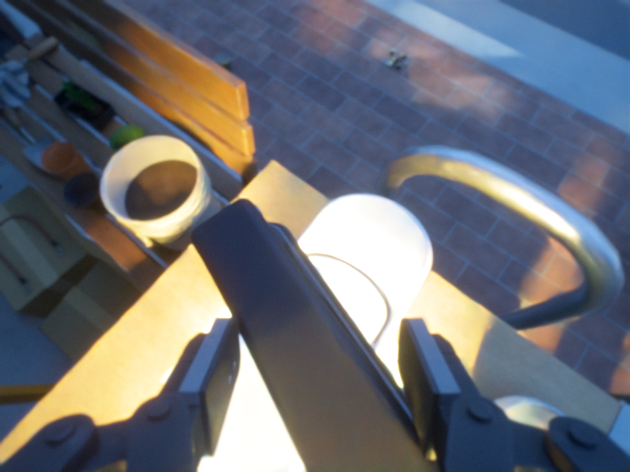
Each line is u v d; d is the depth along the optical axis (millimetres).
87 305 1086
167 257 873
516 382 477
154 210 781
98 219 916
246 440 237
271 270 131
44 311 1174
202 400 88
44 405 492
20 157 992
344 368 111
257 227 140
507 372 481
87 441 74
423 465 96
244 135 673
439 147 562
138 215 782
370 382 108
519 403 401
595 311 580
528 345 492
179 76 673
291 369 115
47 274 1126
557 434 74
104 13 690
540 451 76
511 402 408
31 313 1139
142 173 813
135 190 803
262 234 138
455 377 97
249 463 230
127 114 1027
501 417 78
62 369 1239
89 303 1088
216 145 791
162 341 514
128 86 886
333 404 108
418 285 313
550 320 685
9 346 1274
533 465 73
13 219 1198
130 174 799
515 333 498
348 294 301
